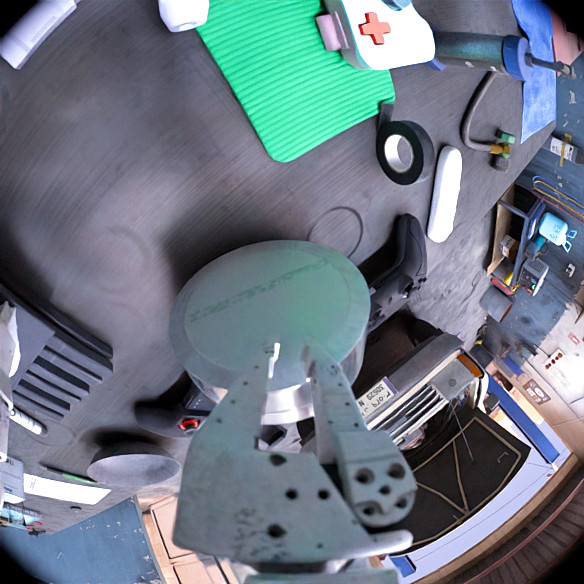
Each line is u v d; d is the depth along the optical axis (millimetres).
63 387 176
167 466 354
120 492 408
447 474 1824
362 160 224
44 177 116
